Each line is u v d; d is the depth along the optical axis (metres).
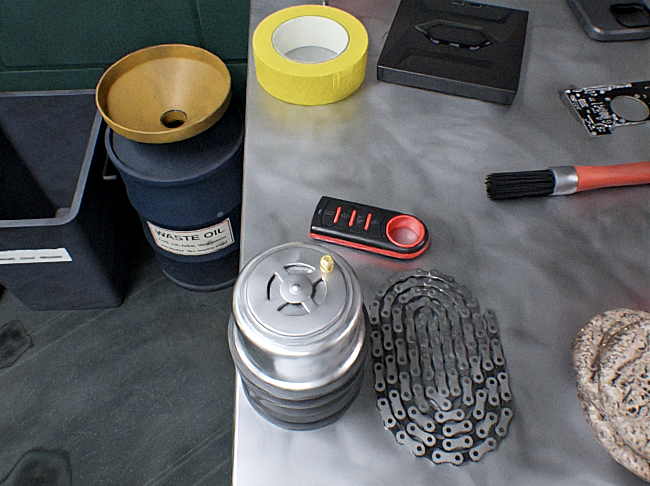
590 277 0.455
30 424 1.223
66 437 1.207
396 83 0.592
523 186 0.489
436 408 0.392
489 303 0.441
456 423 0.386
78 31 1.168
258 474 0.366
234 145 1.132
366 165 0.526
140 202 1.164
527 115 0.566
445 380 0.404
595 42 0.637
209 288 1.403
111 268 1.305
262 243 0.474
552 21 0.660
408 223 0.477
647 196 0.505
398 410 0.384
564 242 0.476
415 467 0.370
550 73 0.605
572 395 0.398
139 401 1.254
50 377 1.285
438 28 0.612
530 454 0.375
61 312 1.383
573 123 0.560
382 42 0.635
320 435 0.381
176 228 1.198
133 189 1.136
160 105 1.135
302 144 0.541
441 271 0.458
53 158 1.414
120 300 1.380
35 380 1.281
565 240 0.477
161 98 1.139
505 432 0.376
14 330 1.353
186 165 1.100
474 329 0.427
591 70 0.608
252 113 0.567
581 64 0.614
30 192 1.425
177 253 1.285
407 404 0.388
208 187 1.117
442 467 0.370
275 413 0.369
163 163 1.103
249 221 0.487
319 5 0.677
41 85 1.275
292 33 0.610
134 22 1.158
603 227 0.485
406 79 0.584
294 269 0.323
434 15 0.629
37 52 1.204
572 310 0.438
